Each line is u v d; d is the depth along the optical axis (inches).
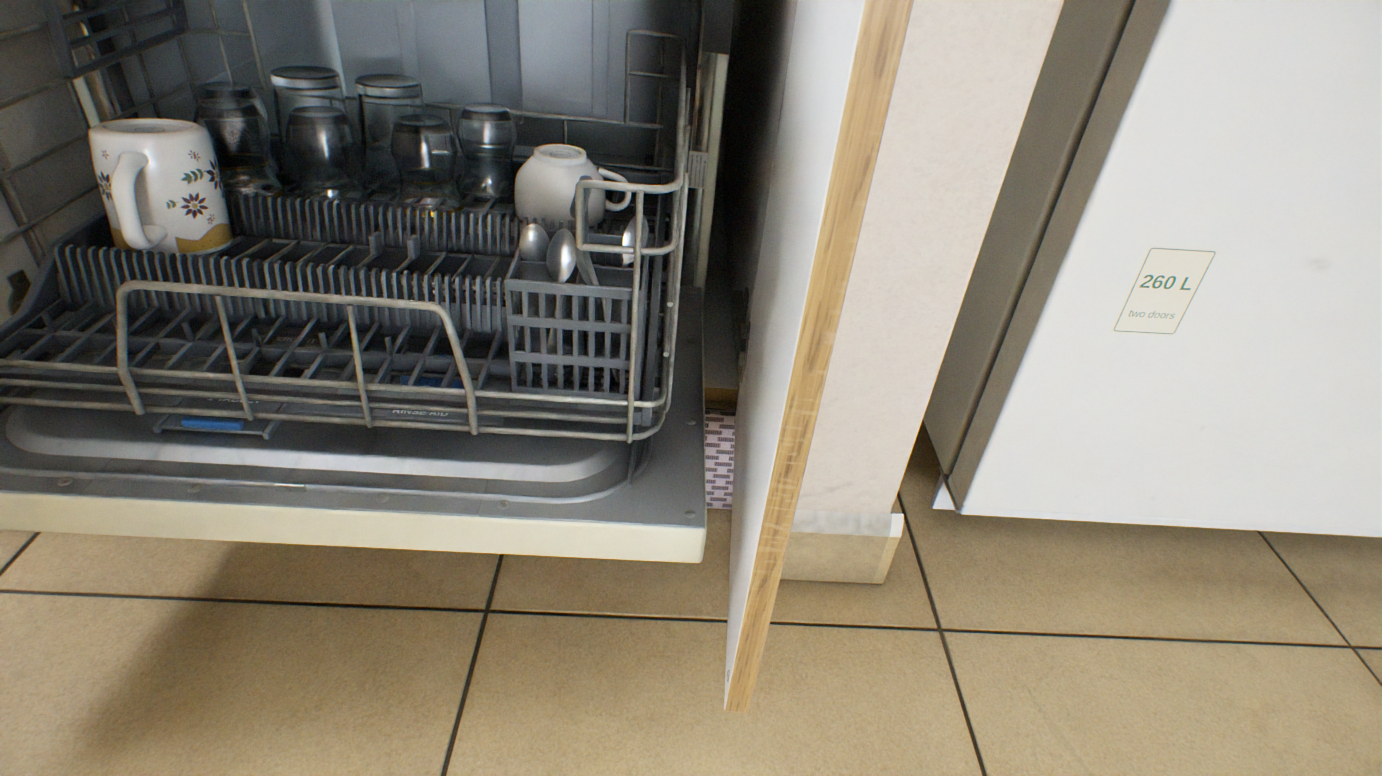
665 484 21.51
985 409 29.95
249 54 34.32
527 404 21.36
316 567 30.02
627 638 28.86
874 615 30.92
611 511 20.45
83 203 28.72
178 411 20.51
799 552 30.78
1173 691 29.46
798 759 25.74
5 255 25.53
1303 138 22.48
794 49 21.52
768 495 16.02
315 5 39.20
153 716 24.69
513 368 21.07
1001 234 29.58
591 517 20.20
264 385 20.83
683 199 18.77
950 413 33.46
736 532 23.62
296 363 24.63
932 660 29.47
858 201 12.11
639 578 31.20
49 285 22.70
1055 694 28.82
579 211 17.40
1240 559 35.72
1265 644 31.89
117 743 23.90
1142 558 35.11
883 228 22.78
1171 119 22.04
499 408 21.35
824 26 14.68
